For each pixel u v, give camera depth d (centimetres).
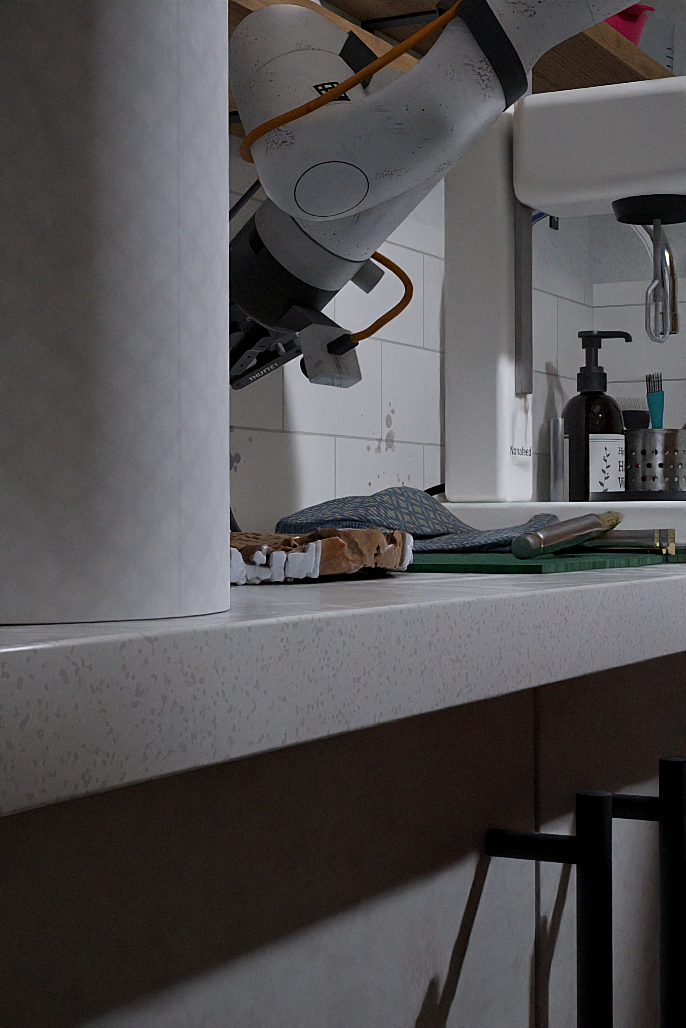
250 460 150.2
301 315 111.5
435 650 46.5
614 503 121.4
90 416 37.2
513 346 133.9
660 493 125.1
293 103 97.9
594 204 130.9
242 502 149.0
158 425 38.5
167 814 42.2
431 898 55.8
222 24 41.4
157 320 38.5
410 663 45.1
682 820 66.0
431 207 185.5
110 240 37.5
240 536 63.7
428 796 55.6
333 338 110.8
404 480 177.7
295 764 47.9
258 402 151.5
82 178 37.1
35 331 36.6
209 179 40.4
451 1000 57.2
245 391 149.5
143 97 38.1
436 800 56.2
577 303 224.0
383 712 43.7
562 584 58.2
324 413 162.3
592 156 127.7
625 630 60.7
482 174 133.2
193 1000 43.2
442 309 186.3
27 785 30.9
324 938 49.3
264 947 46.3
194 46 39.6
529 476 136.9
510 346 133.4
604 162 127.3
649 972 76.2
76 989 38.9
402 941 53.9
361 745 51.4
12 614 36.4
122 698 33.5
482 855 59.6
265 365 121.4
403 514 97.8
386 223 108.6
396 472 176.1
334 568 60.0
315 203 99.1
